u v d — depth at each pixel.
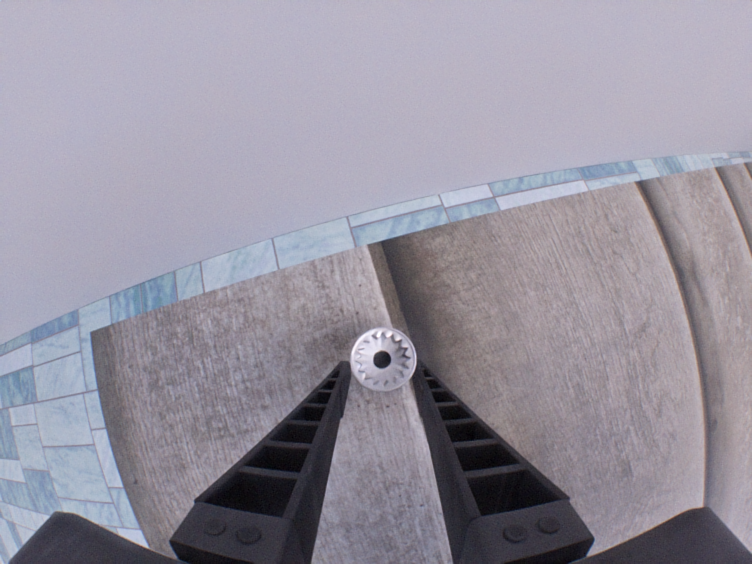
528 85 0.114
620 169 0.221
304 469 0.064
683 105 0.135
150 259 0.161
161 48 0.056
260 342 0.178
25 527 0.113
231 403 0.168
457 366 0.177
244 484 0.061
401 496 0.157
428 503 0.156
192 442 0.160
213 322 0.179
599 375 0.176
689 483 0.149
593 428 0.167
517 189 0.209
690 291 0.193
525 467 0.060
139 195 0.108
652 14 0.064
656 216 0.210
